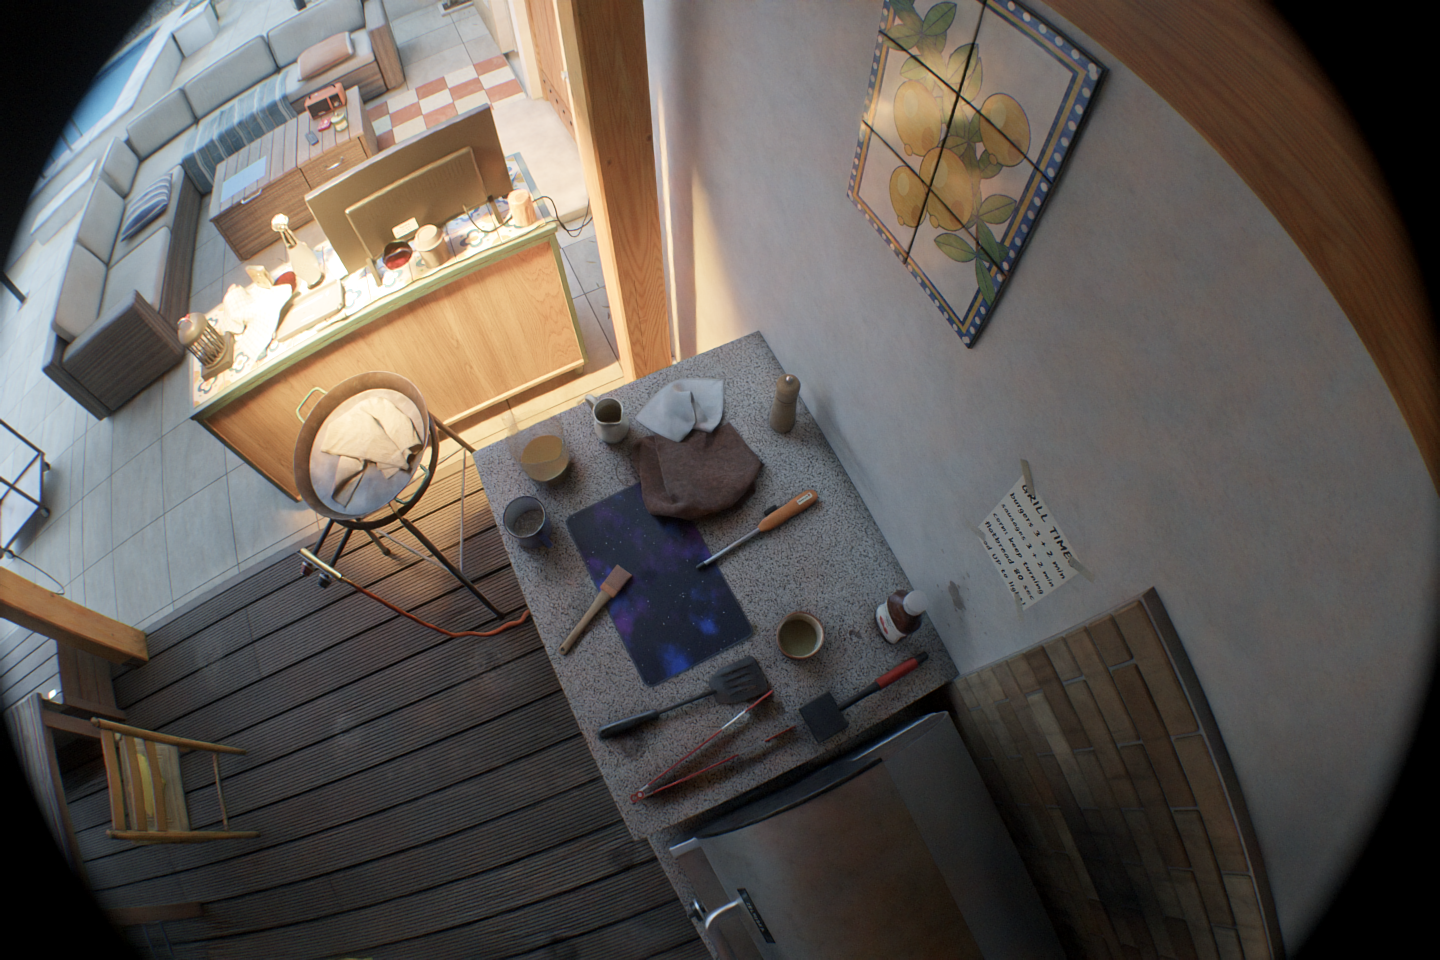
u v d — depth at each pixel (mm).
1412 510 274
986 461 902
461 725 2071
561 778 2016
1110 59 396
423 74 3483
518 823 1954
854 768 937
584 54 1089
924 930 804
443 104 3314
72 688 1652
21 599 1313
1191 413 506
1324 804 399
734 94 1090
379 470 1557
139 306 2200
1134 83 388
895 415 1113
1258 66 150
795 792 1016
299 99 3049
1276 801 479
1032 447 784
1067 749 890
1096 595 757
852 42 711
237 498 2368
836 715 1209
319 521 2335
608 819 1968
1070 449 711
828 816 885
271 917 1726
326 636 2167
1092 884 913
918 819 899
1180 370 500
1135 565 663
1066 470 734
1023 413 774
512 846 1922
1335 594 376
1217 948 565
